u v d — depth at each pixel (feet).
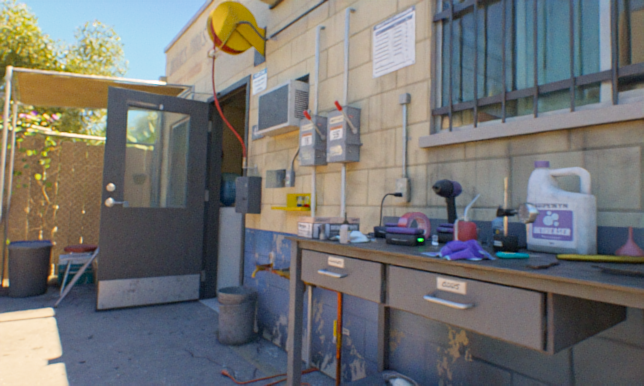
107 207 11.790
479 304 3.135
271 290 9.562
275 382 7.200
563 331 2.867
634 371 3.826
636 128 3.927
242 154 20.800
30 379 7.127
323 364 7.740
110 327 10.188
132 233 12.131
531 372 4.599
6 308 11.715
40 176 15.682
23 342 8.963
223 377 7.409
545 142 4.617
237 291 9.973
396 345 6.261
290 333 5.246
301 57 9.062
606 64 4.287
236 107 20.722
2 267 14.647
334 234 5.292
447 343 5.529
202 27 14.855
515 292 2.910
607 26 4.300
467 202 5.397
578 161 4.325
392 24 6.738
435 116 6.074
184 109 13.114
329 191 7.919
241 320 9.124
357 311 7.057
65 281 13.648
